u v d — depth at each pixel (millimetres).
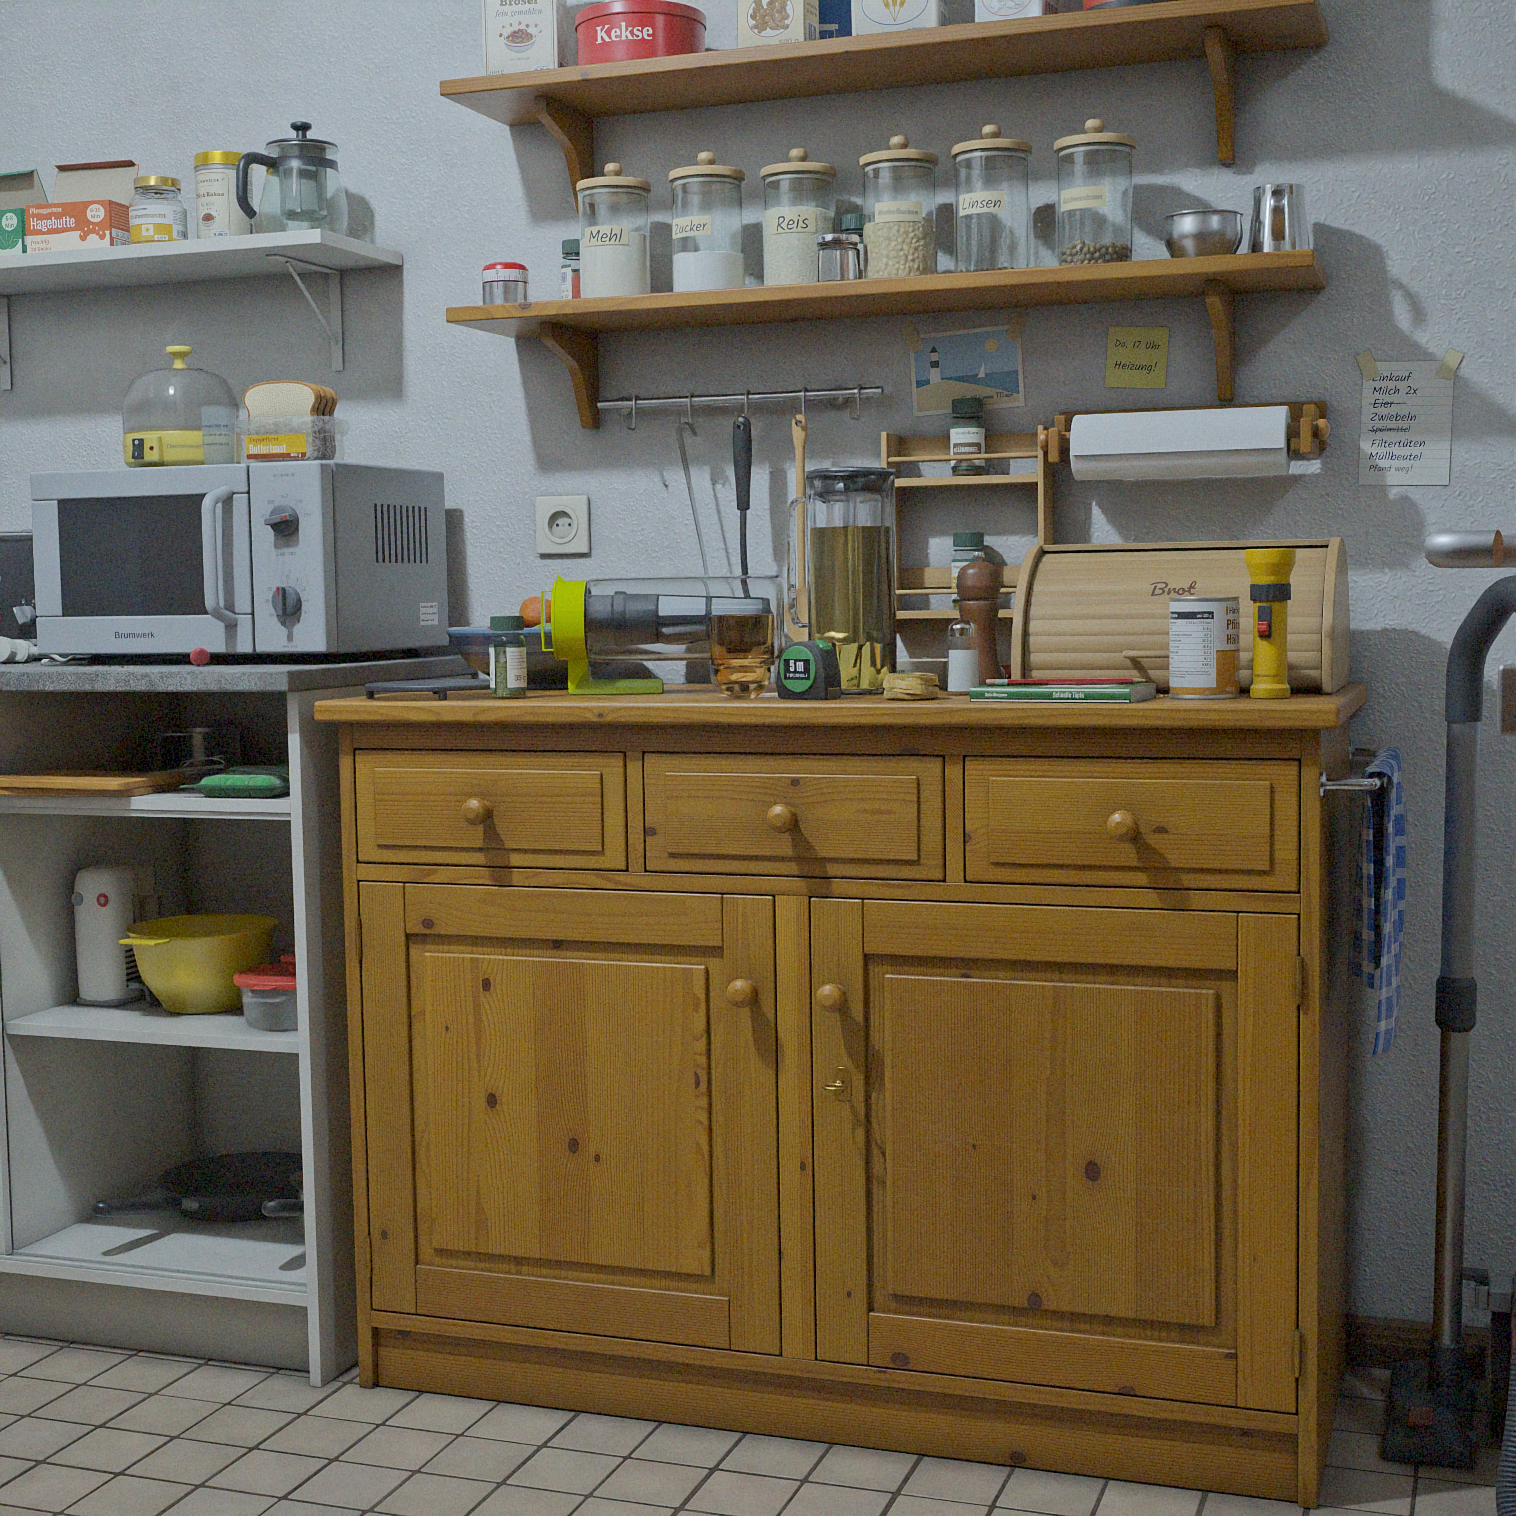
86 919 2873
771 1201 2414
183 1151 3169
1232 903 2211
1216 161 2594
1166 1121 2255
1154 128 2616
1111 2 2460
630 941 2448
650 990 2446
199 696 3135
